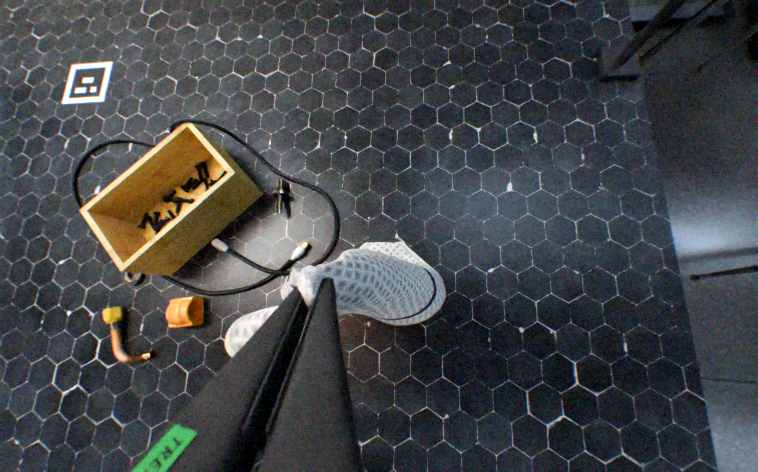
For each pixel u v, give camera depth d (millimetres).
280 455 68
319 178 498
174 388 445
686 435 375
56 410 455
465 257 447
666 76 1432
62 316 487
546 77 499
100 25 619
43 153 562
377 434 407
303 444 70
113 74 587
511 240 447
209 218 446
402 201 476
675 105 1397
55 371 468
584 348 406
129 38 604
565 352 407
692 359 392
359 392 421
